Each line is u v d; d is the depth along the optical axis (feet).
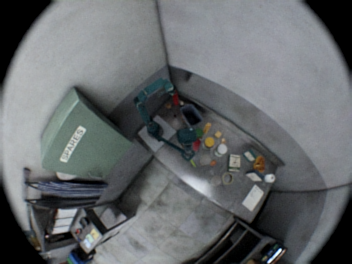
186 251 3.440
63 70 0.707
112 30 0.933
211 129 3.134
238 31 0.907
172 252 3.445
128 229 4.097
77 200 1.782
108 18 0.696
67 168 0.983
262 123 2.011
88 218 1.997
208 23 1.059
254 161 2.619
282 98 1.210
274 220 2.366
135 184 5.215
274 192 3.717
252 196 2.218
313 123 0.825
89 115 1.067
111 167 2.034
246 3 0.402
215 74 1.968
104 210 3.918
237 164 2.548
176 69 2.578
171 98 3.716
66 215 1.429
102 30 0.802
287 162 2.008
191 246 3.579
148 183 5.213
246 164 2.621
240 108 2.226
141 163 4.928
